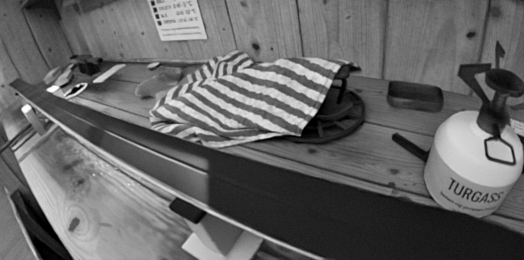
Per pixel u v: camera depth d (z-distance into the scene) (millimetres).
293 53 572
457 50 376
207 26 644
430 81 441
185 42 731
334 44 504
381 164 328
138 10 742
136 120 533
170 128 432
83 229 317
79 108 411
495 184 190
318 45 525
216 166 226
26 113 506
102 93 712
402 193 287
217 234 238
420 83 455
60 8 1022
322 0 456
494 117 191
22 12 921
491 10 300
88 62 855
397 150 341
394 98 403
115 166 421
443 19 359
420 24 388
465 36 354
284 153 377
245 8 553
